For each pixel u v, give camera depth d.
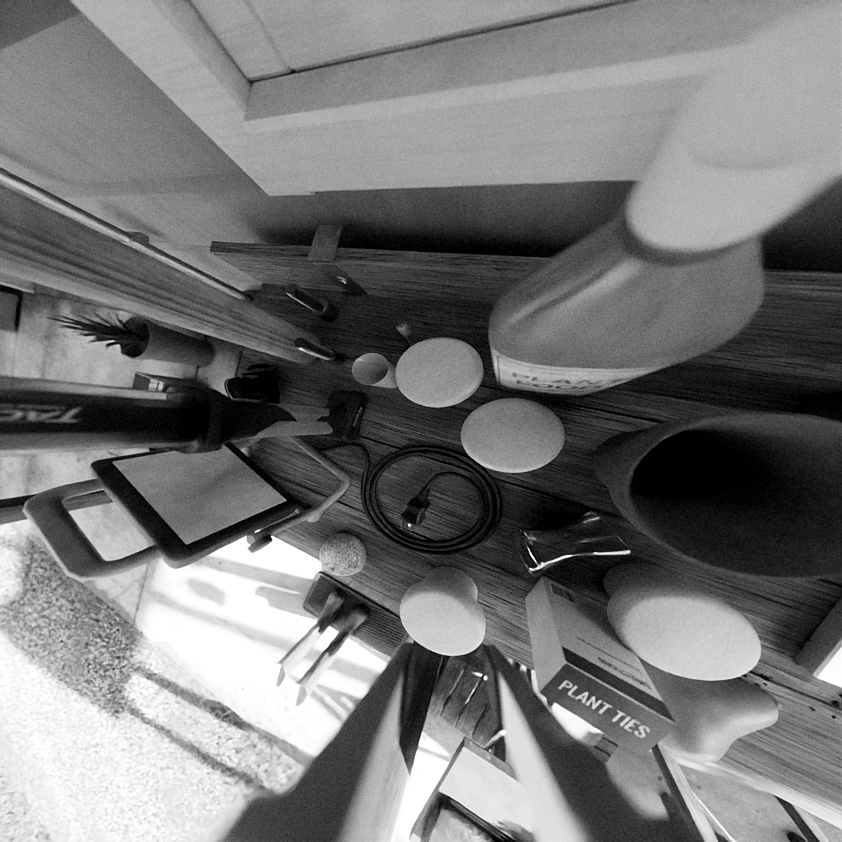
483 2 0.104
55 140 0.239
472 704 0.884
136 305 0.179
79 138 0.229
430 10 0.110
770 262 0.182
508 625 0.276
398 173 0.166
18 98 0.203
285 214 0.268
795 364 0.199
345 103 0.136
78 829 2.530
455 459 0.281
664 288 0.068
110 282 0.159
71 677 2.454
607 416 0.240
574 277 0.078
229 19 0.129
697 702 0.187
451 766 0.606
